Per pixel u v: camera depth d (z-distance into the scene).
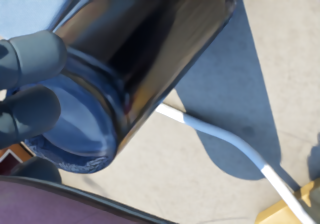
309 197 0.412
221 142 0.434
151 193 0.498
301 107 0.389
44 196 0.056
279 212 0.432
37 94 0.170
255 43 0.374
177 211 0.499
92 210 0.054
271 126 0.408
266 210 0.452
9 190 0.057
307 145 0.406
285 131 0.406
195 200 0.482
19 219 0.053
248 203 0.461
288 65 0.374
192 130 0.438
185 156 0.457
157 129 0.452
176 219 0.505
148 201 0.505
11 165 0.511
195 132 0.438
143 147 0.469
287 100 0.390
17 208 0.054
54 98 0.173
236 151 0.434
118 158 0.488
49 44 0.156
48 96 0.171
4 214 0.053
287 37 0.363
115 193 0.516
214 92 0.410
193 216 0.495
